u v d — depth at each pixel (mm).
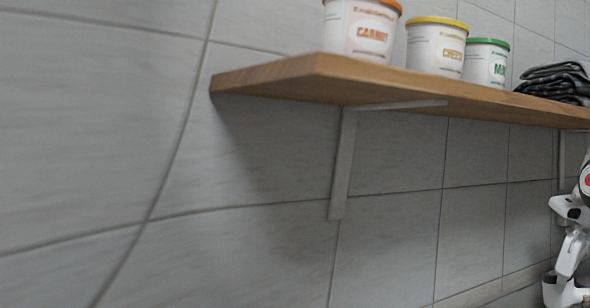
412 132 727
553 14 1198
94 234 430
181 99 469
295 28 577
